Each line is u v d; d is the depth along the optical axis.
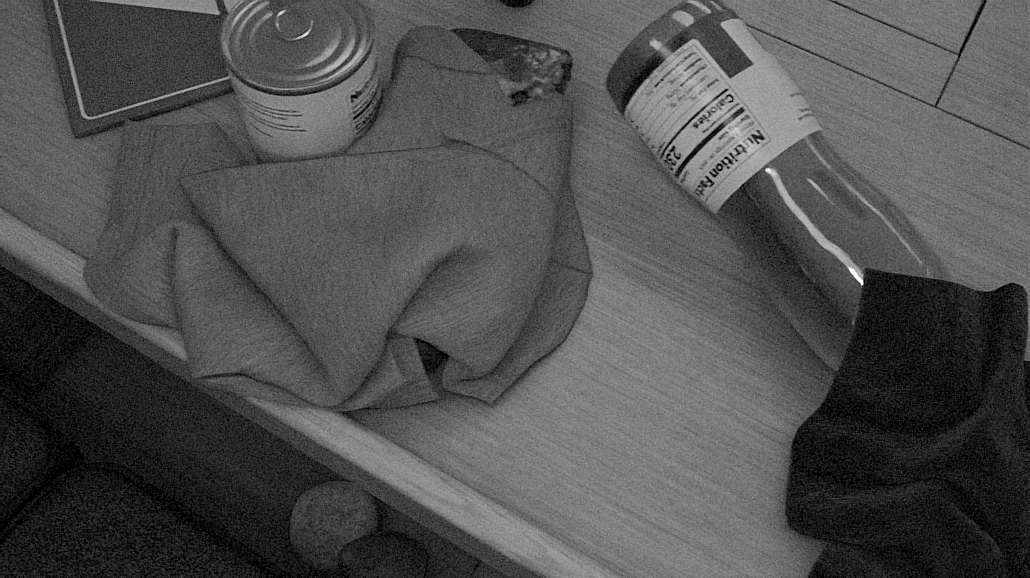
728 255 0.566
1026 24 0.663
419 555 1.148
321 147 0.516
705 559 0.480
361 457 0.484
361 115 0.515
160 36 0.634
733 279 0.558
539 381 0.525
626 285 0.555
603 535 0.485
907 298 0.464
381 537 1.136
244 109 0.509
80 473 0.782
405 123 0.528
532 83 0.583
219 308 0.497
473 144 0.543
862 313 0.467
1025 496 0.444
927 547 0.462
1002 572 0.436
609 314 0.545
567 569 0.458
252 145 0.544
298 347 0.497
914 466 0.462
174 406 1.289
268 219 0.521
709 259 0.564
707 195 0.514
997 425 0.449
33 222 0.568
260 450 1.262
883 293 0.464
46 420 0.814
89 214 0.571
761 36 0.650
